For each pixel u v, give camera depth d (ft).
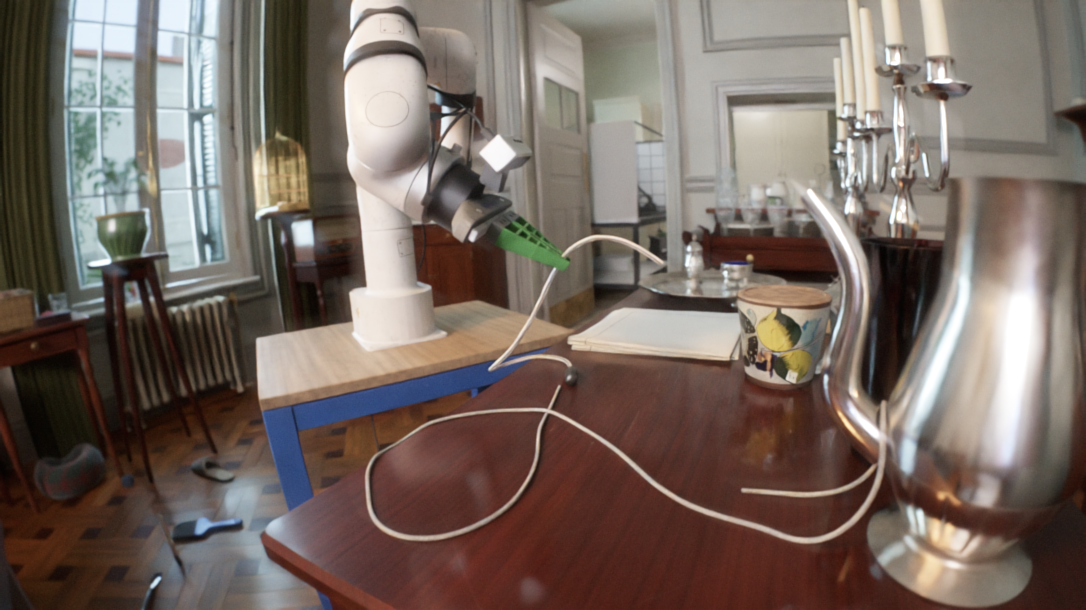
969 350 0.506
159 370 6.801
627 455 1.143
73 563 3.185
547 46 10.420
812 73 7.216
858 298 0.682
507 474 1.087
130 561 3.442
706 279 3.261
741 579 0.687
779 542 0.761
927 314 0.622
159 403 6.767
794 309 1.344
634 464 1.078
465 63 1.966
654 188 17.702
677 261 9.001
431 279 10.112
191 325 7.377
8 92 3.912
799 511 0.839
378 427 6.858
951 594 0.512
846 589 0.614
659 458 1.115
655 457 1.122
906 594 0.566
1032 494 0.416
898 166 1.388
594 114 20.920
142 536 3.857
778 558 0.721
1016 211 0.443
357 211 11.683
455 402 7.755
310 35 9.721
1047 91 5.212
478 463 1.142
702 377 1.617
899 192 1.417
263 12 7.725
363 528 0.878
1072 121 4.682
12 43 3.792
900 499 0.614
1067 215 0.401
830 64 7.032
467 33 10.062
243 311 8.939
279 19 7.956
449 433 1.309
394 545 0.829
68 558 3.230
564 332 2.408
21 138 4.224
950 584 0.524
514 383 1.677
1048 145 5.426
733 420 1.274
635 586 0.706
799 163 17.559
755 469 1.016
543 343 2.332
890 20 1.287
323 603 1.842
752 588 0.663
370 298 2.256
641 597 0.679
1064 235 0.407
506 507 0.943
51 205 4.795
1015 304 0.455
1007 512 0.438
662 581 0.710
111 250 4.739
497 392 1.600
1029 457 0.422
